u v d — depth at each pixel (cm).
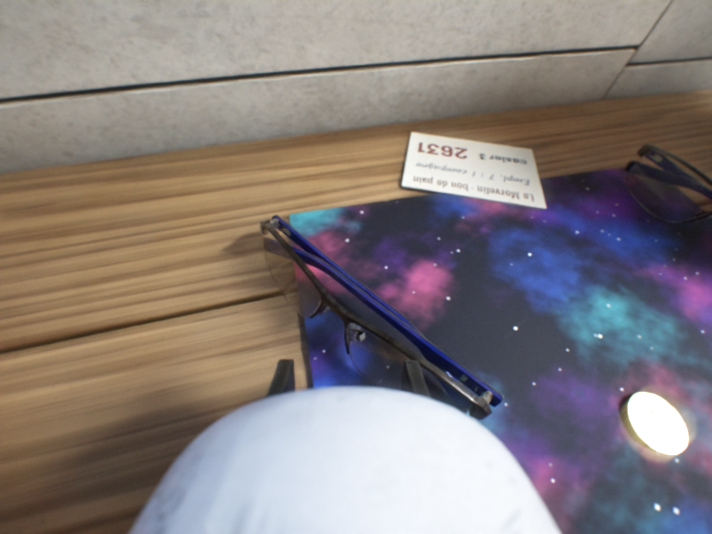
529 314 15.8
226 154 22.8
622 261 18.0
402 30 20.6
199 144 23.5
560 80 27.2
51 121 19.5
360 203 20.4
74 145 21.1
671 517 11.2
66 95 18.9
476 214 19.7
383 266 17.2
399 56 21.9
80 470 11.6
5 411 12.7
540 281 17.0
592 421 13.0
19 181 20.4
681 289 17.0
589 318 15.8
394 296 16.1
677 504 11.4
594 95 29.7
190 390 13.4
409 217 19.4
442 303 16.0
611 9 23.0
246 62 19.7
